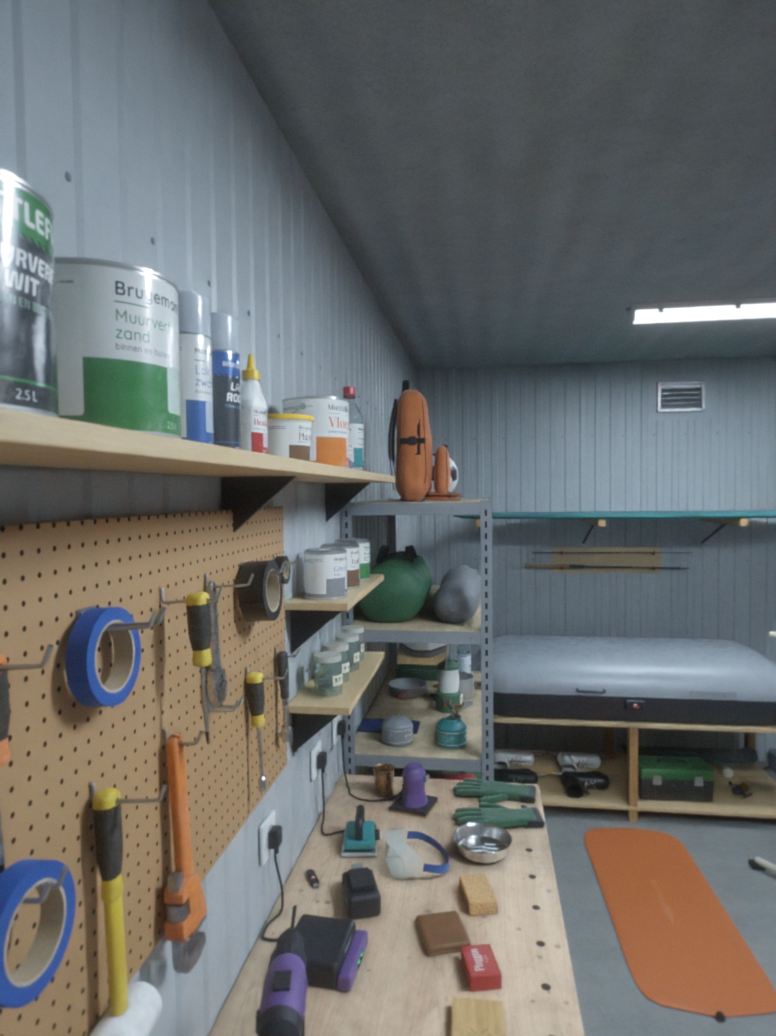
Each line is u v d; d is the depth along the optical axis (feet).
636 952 8.550
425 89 4.713
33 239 1.475
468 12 3.962
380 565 7.679
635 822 11.970
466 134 5.312
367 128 5.208
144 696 2.943
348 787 6.824
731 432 14.443
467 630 7.164
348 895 4.766
